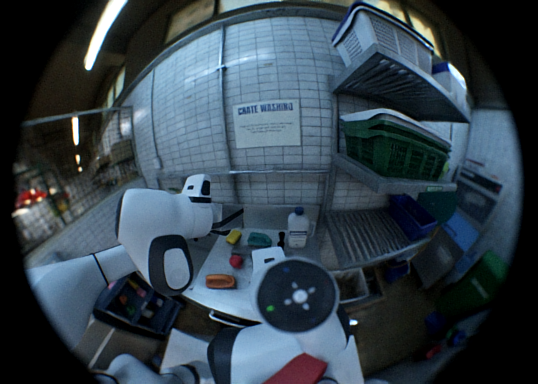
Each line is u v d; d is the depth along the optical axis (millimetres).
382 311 484
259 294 77
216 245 742
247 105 557
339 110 499
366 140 323
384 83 237
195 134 661
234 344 59
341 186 675
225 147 641
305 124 567
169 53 347
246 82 502
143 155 788
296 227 615
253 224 862
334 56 350
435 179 192
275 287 80
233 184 736
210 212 226
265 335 73
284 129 590
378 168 280
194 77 489
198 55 407
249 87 514
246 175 734
